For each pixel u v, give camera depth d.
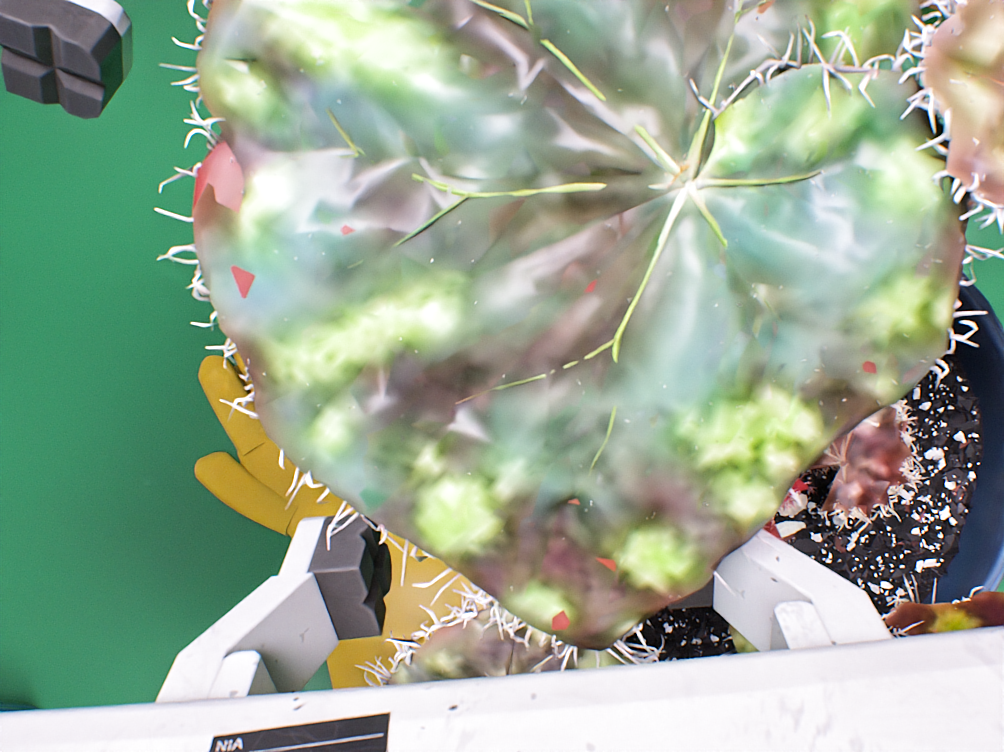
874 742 0.072
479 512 0.100
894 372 0.093
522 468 0.097
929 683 0.077
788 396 0.095
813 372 0.094
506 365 0.096
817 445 0.097
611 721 0.078
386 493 0.102
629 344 0.094
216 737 0.083
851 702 0.076
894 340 0.091
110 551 0.388
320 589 0.122
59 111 0.572
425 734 0.080
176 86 0.573
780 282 0.089
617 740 0.076
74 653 0.363
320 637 0.123
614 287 0.091
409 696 0.086
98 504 0.402
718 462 0.097
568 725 0.079
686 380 0.091
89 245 0.498
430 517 0.101
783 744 0.073
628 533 0.101
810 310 0.089
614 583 0.103
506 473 0.098
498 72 0.087
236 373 0.428
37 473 0.415
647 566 0.103
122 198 0.517
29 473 0.416
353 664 0.335
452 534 0.101
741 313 0.091
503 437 0.097
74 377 0.445
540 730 0.079
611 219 0.091
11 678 0.360
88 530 0.395
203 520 0.392
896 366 0.093
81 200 0.520
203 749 0.082
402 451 0.100
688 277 0.089
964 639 0.082
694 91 0.086
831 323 0.090
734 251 0.090
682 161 0.088
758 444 0.096
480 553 0.103
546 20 0.086
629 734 0.077
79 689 0.354
